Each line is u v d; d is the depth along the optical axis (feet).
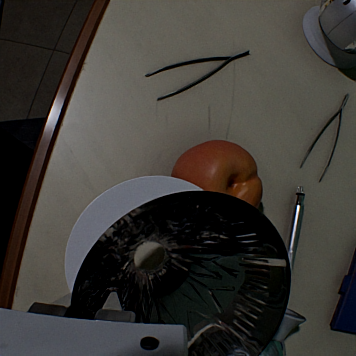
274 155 1.137
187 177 0.857
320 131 1.169
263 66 1.176
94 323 0.370
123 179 1.044
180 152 1.084
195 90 1.120
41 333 0.336
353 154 1.196
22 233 0.969
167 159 1.074
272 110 1.158
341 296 1.106
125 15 1.115
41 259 0.971
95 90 1.064
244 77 1.157
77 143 1.034
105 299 0.512
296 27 1.228
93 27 1.088
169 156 1.077
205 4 1.172
